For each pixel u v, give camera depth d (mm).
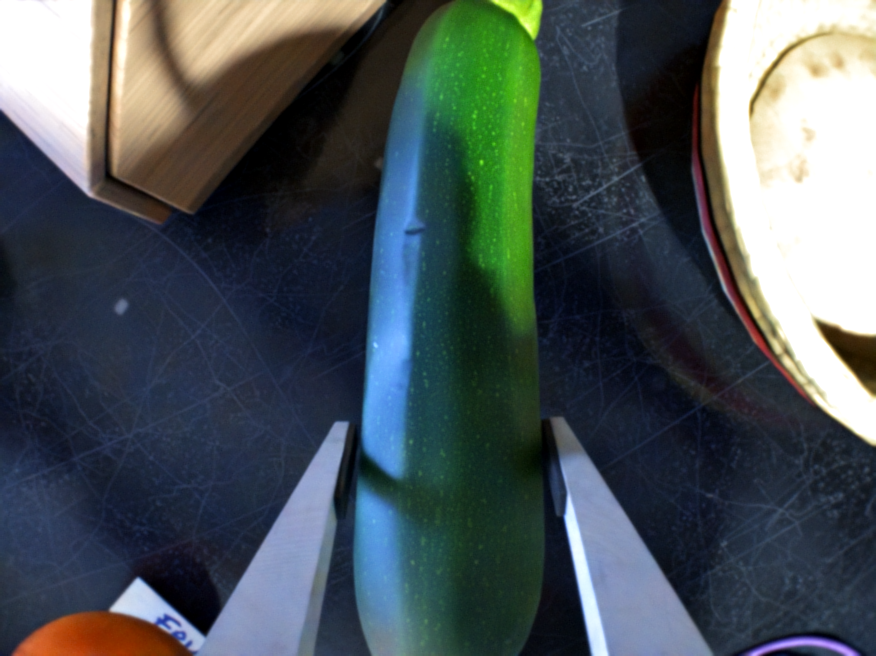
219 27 183
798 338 177
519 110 162
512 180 162
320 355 263
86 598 263
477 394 160
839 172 246
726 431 253
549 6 266
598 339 258
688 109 261
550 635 252
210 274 267
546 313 260
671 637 107
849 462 249
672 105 262
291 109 269
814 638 242
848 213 245
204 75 195
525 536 165
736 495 251
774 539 249
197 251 268
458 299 159
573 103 264
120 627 210
